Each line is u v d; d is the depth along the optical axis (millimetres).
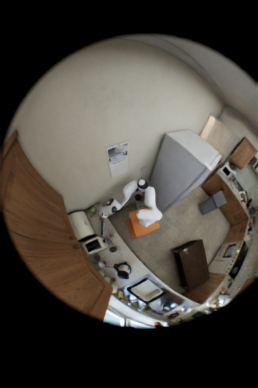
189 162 888
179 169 1044
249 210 1517
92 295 136
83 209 1074
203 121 1343
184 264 1199
